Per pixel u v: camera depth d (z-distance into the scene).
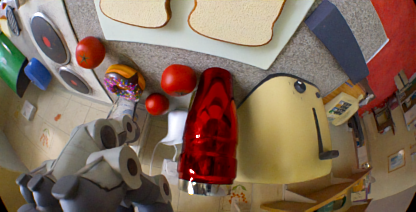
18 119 0.215
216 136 0.160
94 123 0.065
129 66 0.258
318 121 0.176
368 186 0.371
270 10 0.118
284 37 0.156
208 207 0.386
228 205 0.402
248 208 0.406
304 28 0.142
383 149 1.060
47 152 0.269
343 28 0.098
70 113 0.395
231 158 0.155
